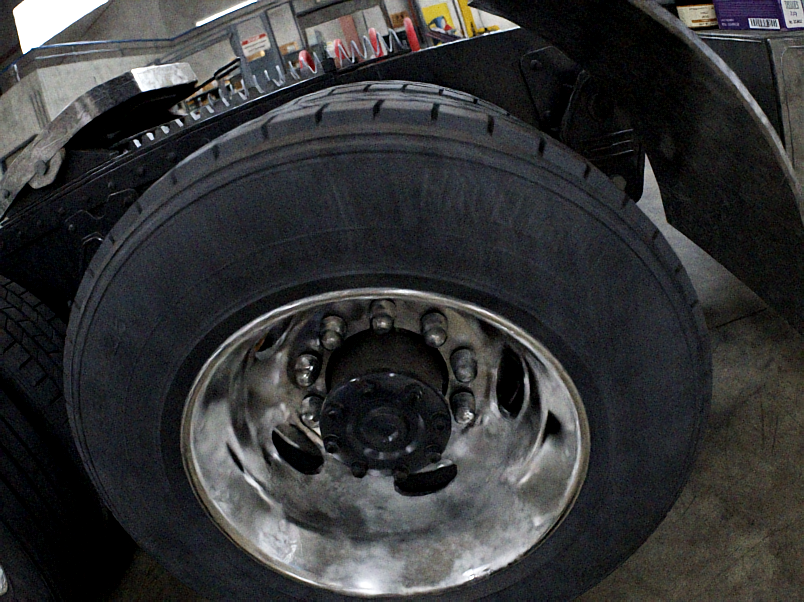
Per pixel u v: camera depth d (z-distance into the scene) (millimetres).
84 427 694
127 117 1524
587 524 783
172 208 561
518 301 617
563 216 565
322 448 1050
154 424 692
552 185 555
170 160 1287
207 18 8493
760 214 693
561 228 569
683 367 650
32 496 938
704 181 862
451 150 541
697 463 1265
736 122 569
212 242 571
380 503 1033
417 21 8071
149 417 683
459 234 572
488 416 1014
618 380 658
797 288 660
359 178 546
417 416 860
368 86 892
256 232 567
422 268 598
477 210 560
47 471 1019
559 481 804
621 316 613
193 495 774
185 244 572
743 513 1059
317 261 589
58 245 1396
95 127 1490
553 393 760
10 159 8706
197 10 10177
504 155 548
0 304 1126
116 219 1353
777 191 591
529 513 855
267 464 953
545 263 586
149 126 1996
